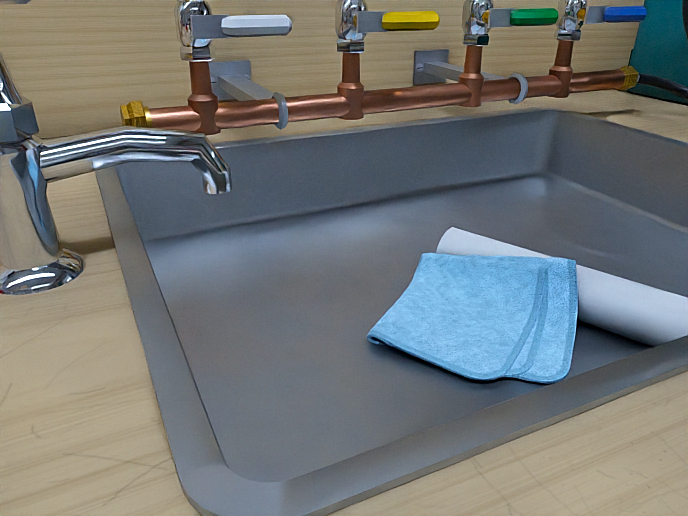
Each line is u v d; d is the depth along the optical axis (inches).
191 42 17.08
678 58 29.24
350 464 7.70
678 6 28.72
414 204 24.93
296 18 24.97
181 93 24.19
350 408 13.32
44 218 12.06
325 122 25.54
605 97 31.17
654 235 22.22
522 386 14.08
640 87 31.49
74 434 8.39
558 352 15.04
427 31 28.00
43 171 11.63
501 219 23.52
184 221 21.87
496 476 7.76
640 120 26.42
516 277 16.55
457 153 26.25
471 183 27.26
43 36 21.21
